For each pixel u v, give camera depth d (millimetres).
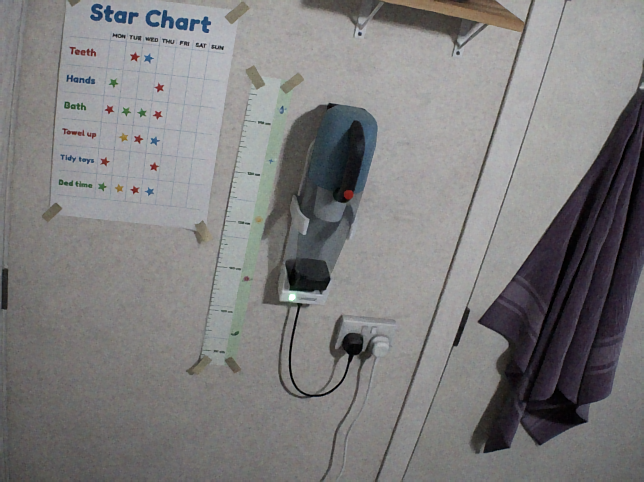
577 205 1698
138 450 1844
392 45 1487
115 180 1526
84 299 1637
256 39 1444
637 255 1656
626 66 1577
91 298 1638
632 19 1530
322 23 1449
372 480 1997
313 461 1935
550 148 1639
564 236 1712
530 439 2024
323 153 1451
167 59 1435
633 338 1921
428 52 1503
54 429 1783
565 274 1718
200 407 1808
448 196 1651
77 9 1365
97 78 1428
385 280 1722
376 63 1499
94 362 1712
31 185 1505
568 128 1624
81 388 1739
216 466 1900
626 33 1543
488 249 1730
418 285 1740
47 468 1836
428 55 1506
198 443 1858
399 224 1664
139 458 1856
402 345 1809
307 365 1795
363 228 1656
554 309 1739
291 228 1618
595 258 1667
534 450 2047
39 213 1534
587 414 1890
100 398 1759
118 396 1763
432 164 1612
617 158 1616
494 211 1669
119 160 1509
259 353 1761
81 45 1396
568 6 1501
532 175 1662
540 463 2076
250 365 1773
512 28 1349
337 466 1955
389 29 1472
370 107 1538
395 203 1640
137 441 1831
